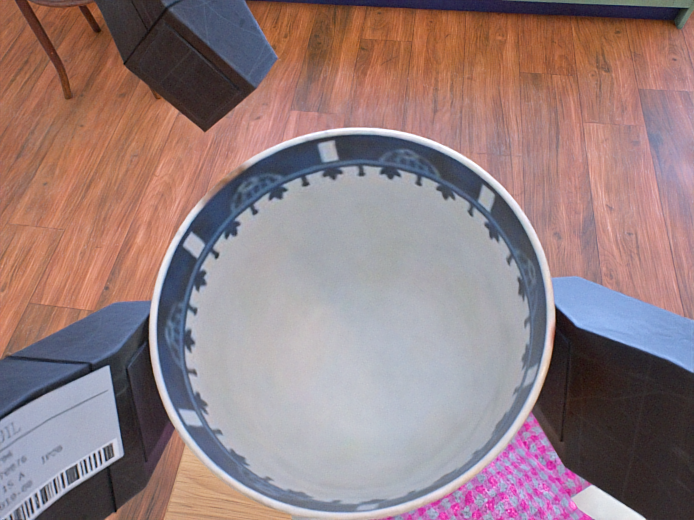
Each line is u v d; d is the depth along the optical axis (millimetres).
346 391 130
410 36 1893
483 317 118
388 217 122
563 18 1904
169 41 92
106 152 1667
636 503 73
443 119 1673
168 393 84
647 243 1403
